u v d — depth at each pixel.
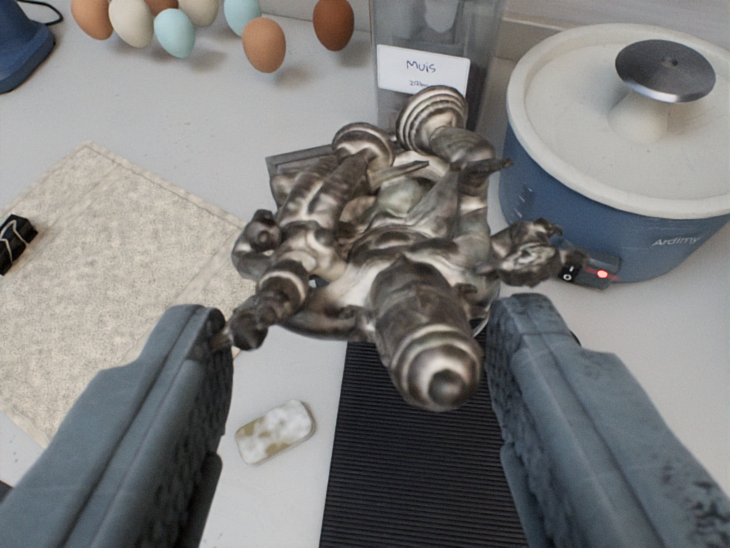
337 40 0.534
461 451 0.355
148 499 0.065
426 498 0.340
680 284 0.420
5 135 0.561
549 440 0.071
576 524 0.069
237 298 0.430
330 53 0.607
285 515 0.343
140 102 0.578
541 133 0.375
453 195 0.139
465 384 0.066
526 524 0.083
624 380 0.078
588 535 0.058
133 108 0.573
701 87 0.326
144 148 0.538
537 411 0.076
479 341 0.398
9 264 0.456
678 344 0.393
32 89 0.602
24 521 0.058
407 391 0.071
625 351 0.392
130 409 0.075
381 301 0.088
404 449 0.358
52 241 0.473
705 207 0.316
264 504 0.347
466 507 0.336
